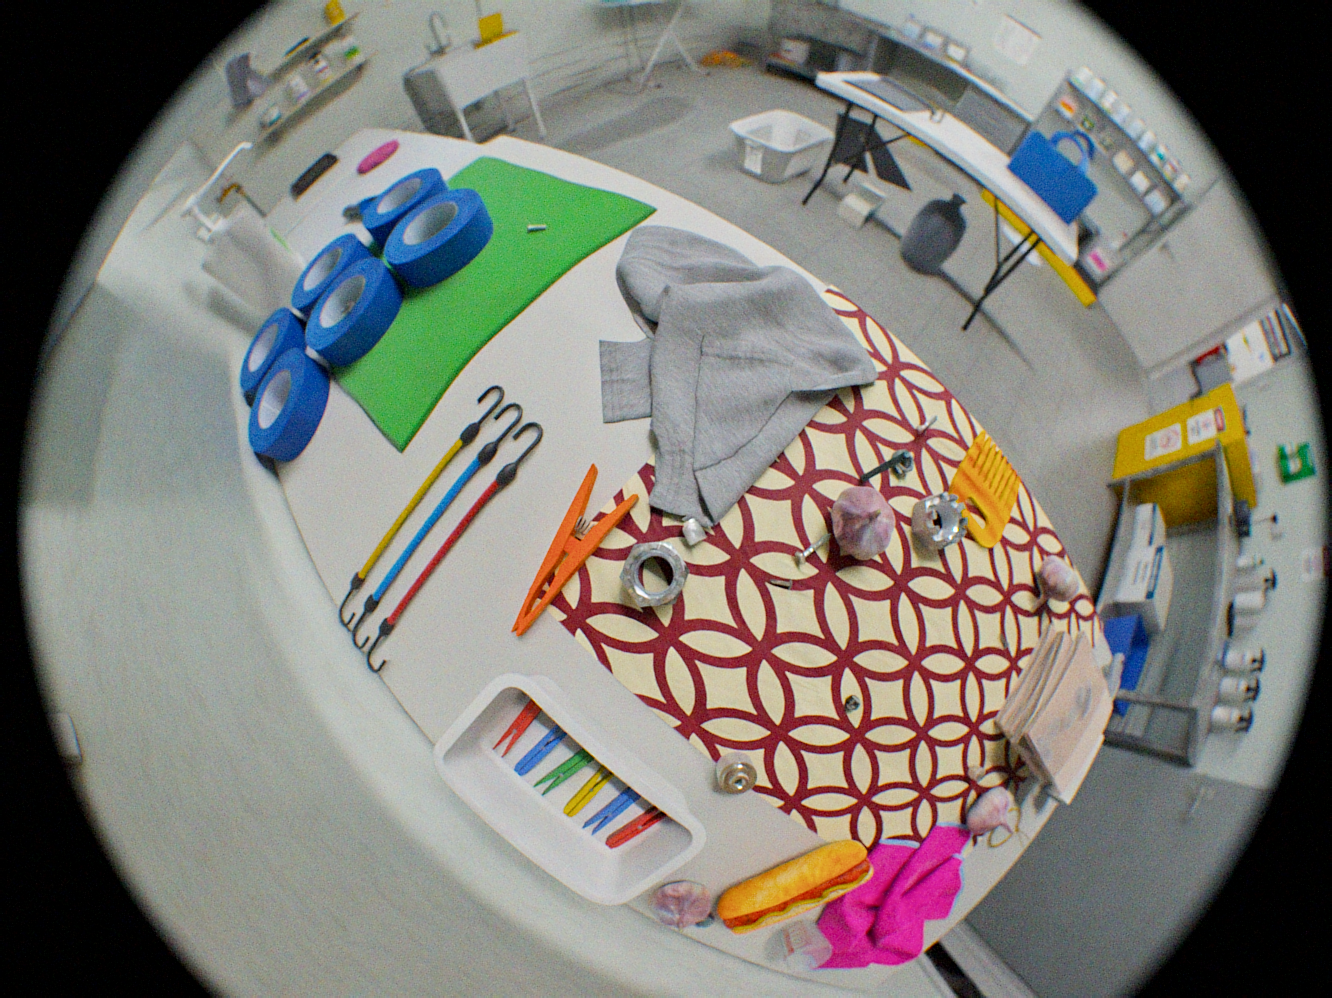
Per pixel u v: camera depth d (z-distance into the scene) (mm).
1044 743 215
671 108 1616
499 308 336
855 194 1326
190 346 187
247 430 289
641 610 298
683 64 1812
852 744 280
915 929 204
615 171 375
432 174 325
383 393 325
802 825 270
